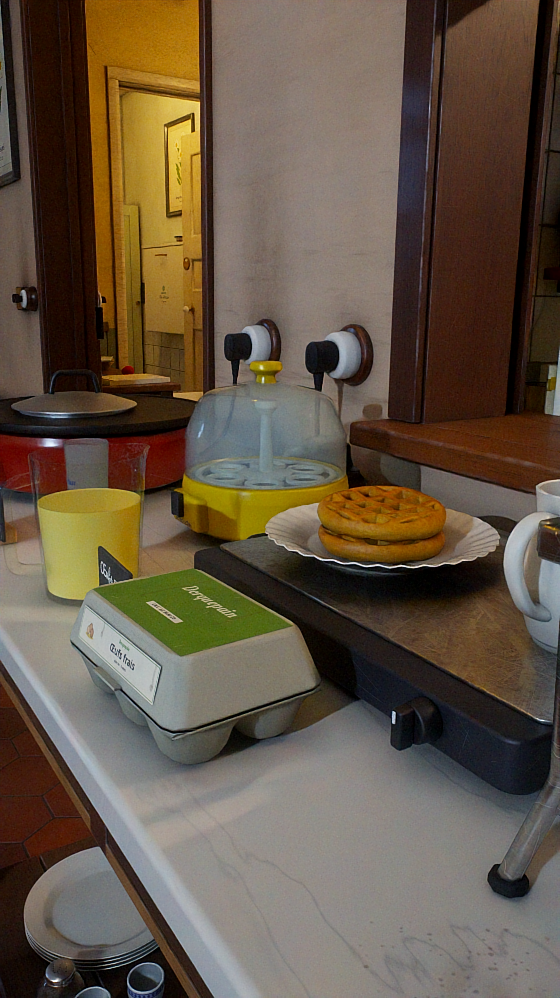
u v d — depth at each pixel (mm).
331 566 659
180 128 5183
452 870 378
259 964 324
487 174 1008
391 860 384
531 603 480
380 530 636
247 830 403
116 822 427
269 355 1313
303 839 397
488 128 994
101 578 640
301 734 492
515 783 415
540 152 1051
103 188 3637
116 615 490
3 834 1716
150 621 478
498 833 404
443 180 973
